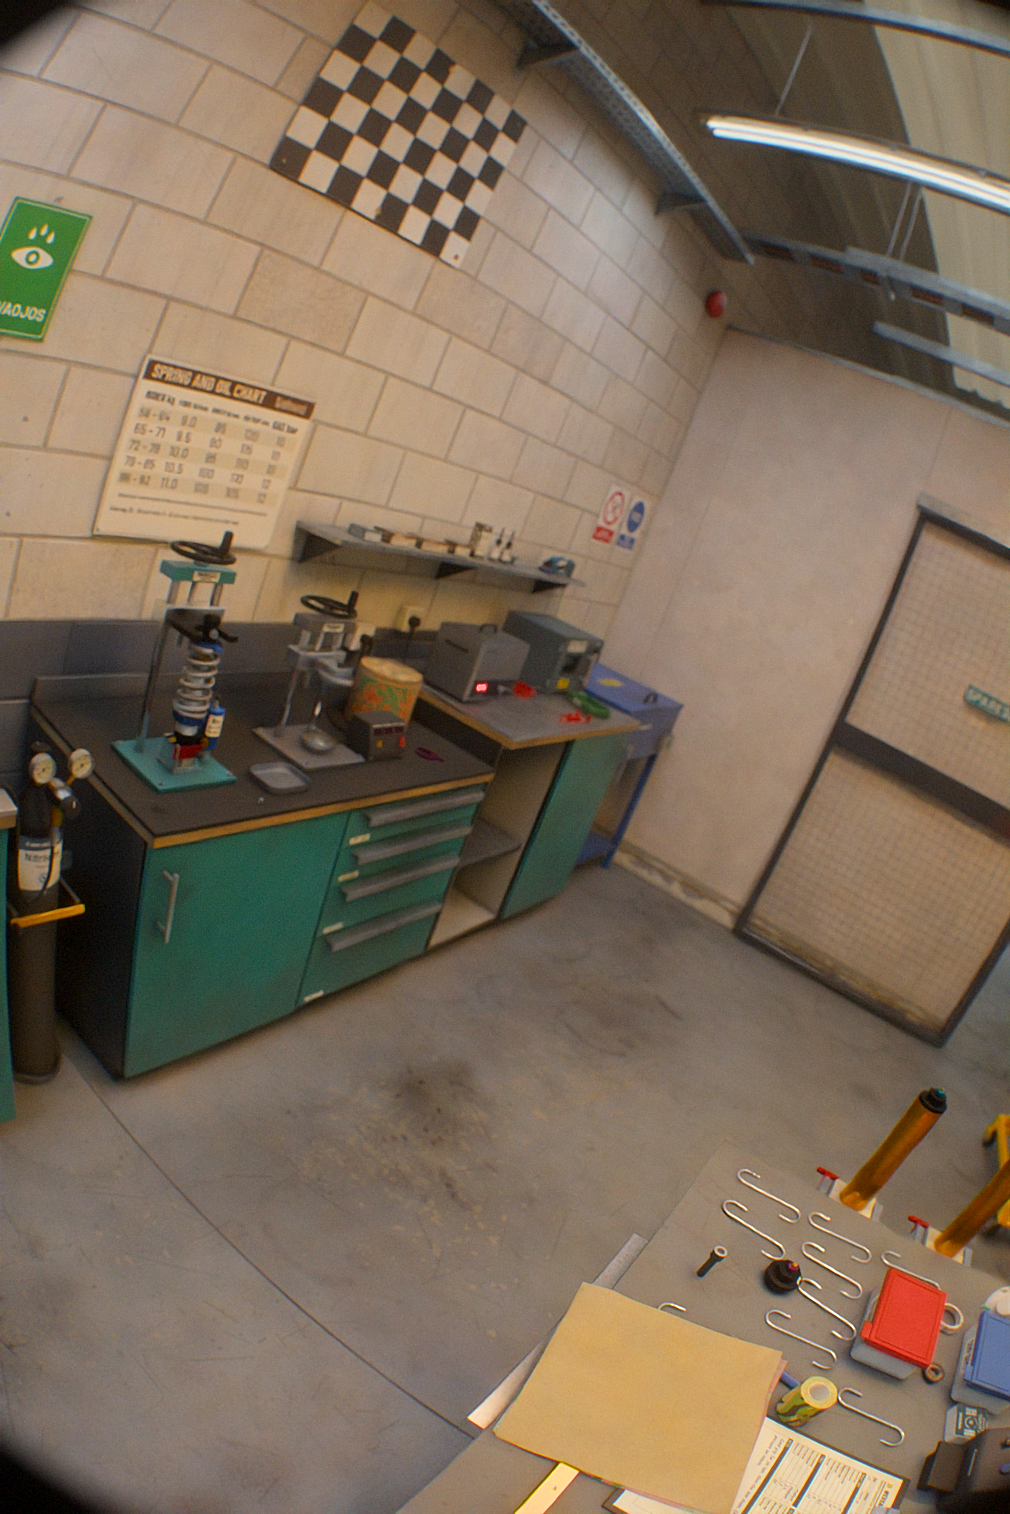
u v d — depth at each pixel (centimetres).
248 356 176.5
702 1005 317.6
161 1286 123.6
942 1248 100.4
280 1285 137.8
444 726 260.3
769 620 377.6
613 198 250.6
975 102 213.6
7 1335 91.6
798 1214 97.0
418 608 279.9
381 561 257.2
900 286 289.2
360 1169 180.8
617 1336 70.2
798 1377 67.7
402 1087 216.3
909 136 273.9
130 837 149.3
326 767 200.4
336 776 199.7
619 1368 65.7
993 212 306.3
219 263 153.8
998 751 326.4
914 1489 49.1
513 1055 248.6
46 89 89.5
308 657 198.4
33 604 159.9
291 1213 158.8
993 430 310.2
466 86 171.0
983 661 326.8
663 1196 205.7
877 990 361.0
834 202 393.1
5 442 134.2
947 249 379.5
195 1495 78.7
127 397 154.8
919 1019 348.6
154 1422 91.1
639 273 288.7
